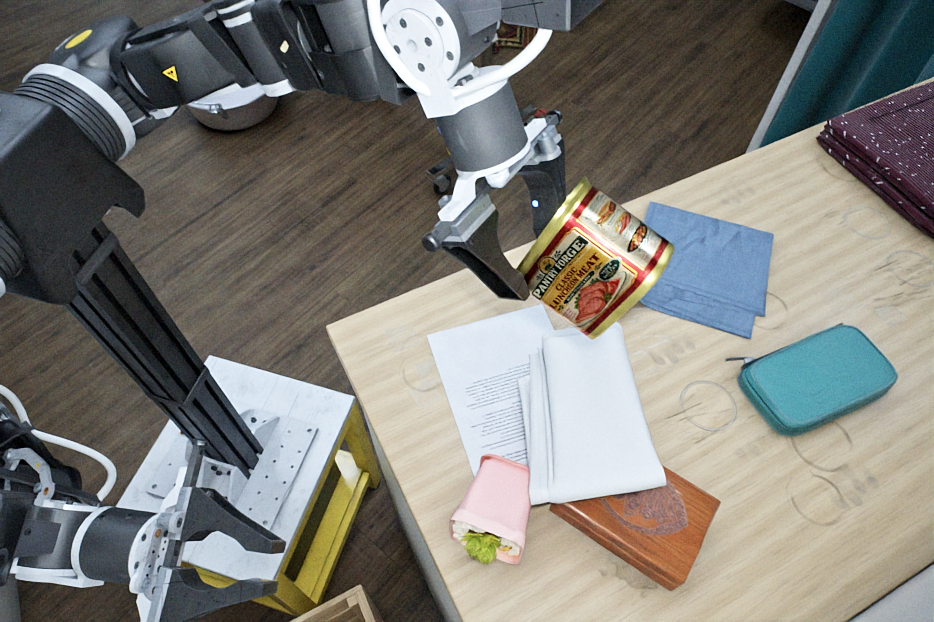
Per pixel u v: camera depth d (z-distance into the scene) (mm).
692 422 785
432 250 414
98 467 1631
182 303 1919
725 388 811
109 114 595
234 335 1855
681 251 932
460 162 436
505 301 887
